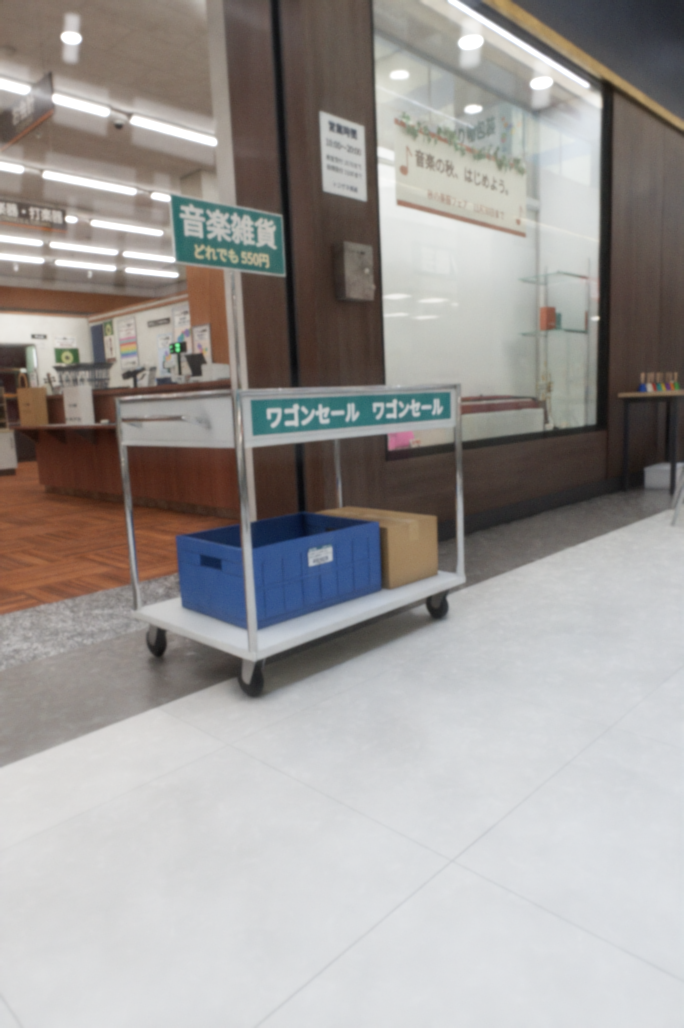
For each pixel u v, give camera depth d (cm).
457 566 230.6
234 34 293.9
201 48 583.0
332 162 283.1
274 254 234.3
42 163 834.6
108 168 862.3
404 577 221.8
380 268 311.3
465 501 372.5
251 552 166.3
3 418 867.8
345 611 198.0
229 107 302.7
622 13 450.8
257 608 184.2
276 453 314.0
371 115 297.5
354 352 301.6
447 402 218.7
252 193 300.3
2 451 848.9
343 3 281.1
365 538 210.3
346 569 205.9
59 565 343.5
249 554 165.8
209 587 196.2
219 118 308.4
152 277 1594.7
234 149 304.4
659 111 500.4
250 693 178.3
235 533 219.4
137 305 1062.6
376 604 203.4
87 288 1617.1
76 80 629.3
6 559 363.4
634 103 478.3
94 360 1180.0
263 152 291.9
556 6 392.8
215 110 309.5
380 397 196.1
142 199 996.5
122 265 1446.8
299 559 192.9
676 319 564.7
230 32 295.5
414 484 340.1
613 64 447.5
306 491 303.5
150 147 799.1
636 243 498.6
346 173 289.1
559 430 441.9
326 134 279.6
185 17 535.5
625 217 482.4
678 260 557.8
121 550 373.1
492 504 391.8
